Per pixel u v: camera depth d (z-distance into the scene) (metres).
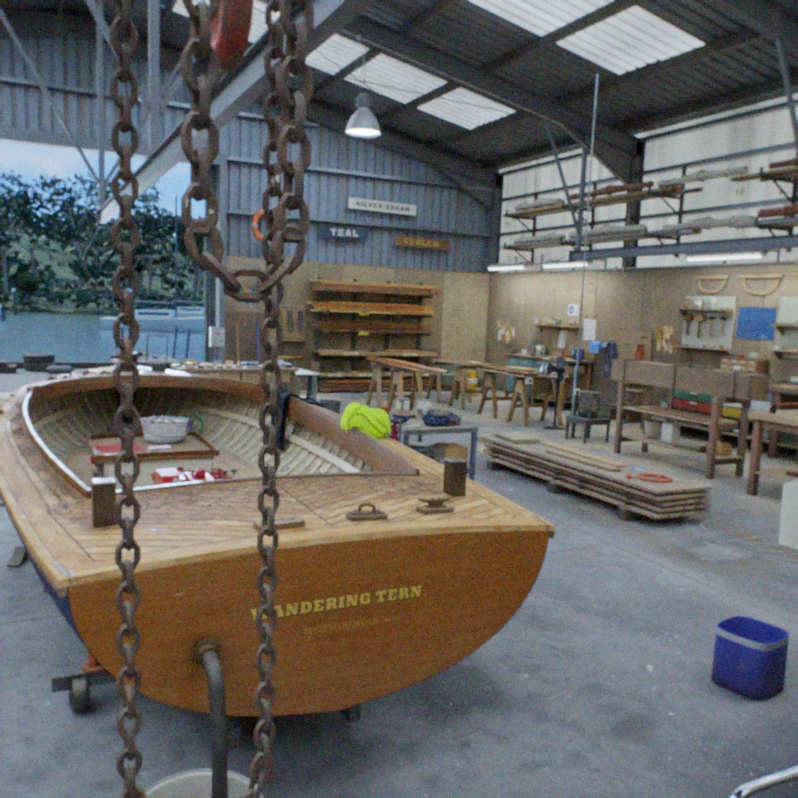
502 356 15.779
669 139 11.907
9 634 3.729
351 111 14.457
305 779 2.685
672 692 3.411
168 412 7.056
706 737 3.055
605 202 12.393
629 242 12.538
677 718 3.191
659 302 11.858
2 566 4.647
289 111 0.495
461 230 15.934
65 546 2.256
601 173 13.304
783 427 6.989
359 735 2.973
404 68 11.868
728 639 3.434
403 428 5.760
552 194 14.546
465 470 2.999
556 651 3.778
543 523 2.701
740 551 5.529
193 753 2.812
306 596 2.314
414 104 13.012
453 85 11.838
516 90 11.232
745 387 7.705
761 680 3.348
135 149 0.577
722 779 2.780
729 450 8.175
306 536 2.313
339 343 14.831
